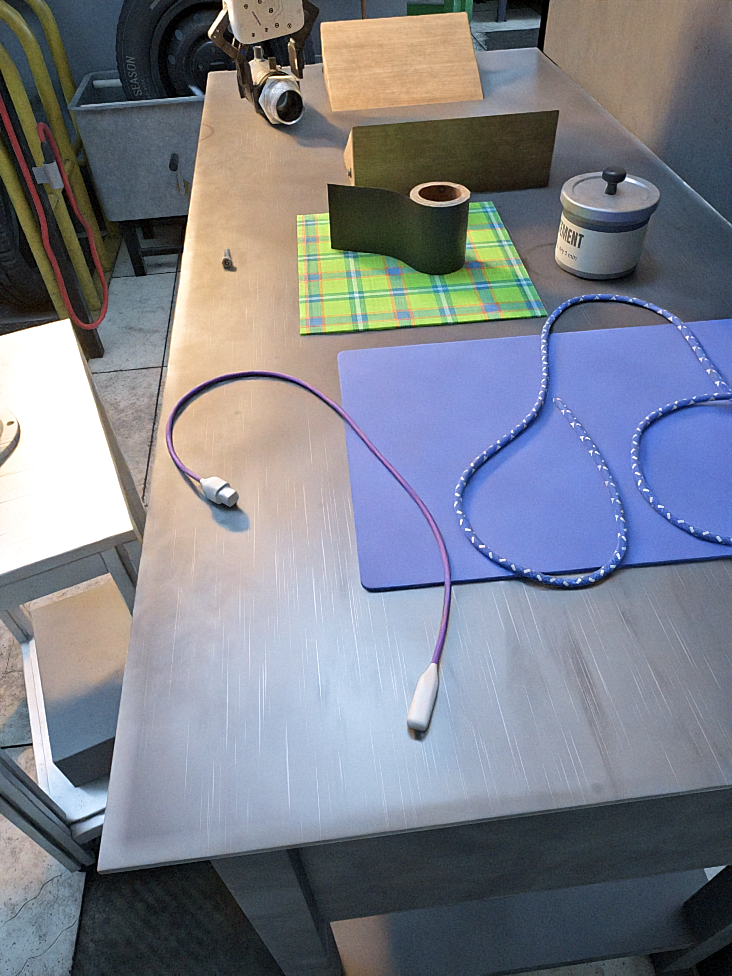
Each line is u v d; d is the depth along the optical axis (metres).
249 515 0.480
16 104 1.900
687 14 0.787
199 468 0.515
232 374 0.589
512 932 0.897
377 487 0.489
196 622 0.420
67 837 1.046
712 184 0.775
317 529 0.469
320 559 0.451
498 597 0.425
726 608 0.413
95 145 2.192
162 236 2.766
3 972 1.056
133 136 2.186
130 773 0.357
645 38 0.882
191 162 2.262
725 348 0.588
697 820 0.551
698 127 0.789
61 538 0.691
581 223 0.650
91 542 0.686
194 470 0.514
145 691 0.390
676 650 0.395
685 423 0.524
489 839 0.524
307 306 0.663
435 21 1.103
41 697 1.211
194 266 0.732
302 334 0.632
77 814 1.070
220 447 0.531
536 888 0.649
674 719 0.366
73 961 1.063
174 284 2.501
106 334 2.284
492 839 0.524
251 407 0.563
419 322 0.636
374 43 1.089
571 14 1.094
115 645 1.162
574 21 1.086
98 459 0.770
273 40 2.132
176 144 2.218
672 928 0.893
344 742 0.365
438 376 0.577
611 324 0.626
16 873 1.152
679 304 0.645
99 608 1.216
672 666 0.388
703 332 0.606
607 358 0.585
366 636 0.409
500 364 0.585
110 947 1.077
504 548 0.447
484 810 0.338
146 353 2.198
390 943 0.894
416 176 0.813
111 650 1.156
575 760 0.353
